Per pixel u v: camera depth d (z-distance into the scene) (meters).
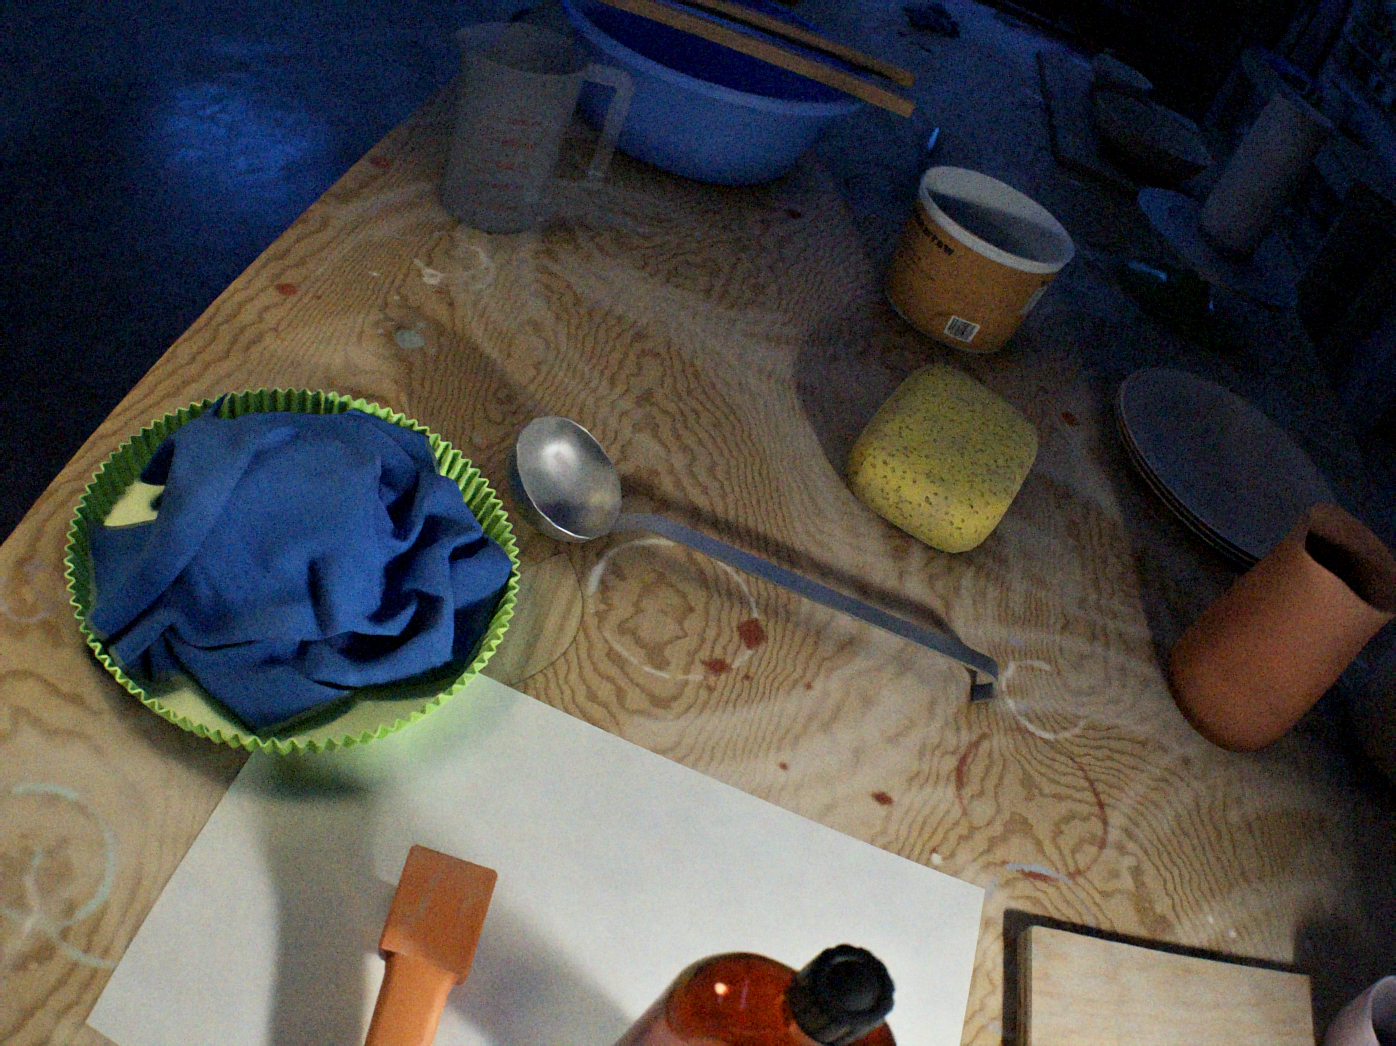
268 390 0.725
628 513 0.752
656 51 1.265
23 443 1.690
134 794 0.496
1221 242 1.221
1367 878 0.717
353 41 3.124
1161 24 5.091
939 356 1.030
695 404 0.860
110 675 0.537
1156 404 1.051
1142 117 1.668
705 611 0.711
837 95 1.186
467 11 3.527
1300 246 3.442
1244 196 1.176
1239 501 0.993
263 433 0.572
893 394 0.875
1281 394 1.257
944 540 0.808
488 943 0.509
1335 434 1.239
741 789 0.622
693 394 0.868
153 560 0.535
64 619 0.548
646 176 1.103
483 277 0.892
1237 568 0.948
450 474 0.707
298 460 0.581
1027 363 1.078
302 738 0.551
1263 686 0.718
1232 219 1.199
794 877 0.590
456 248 0.910
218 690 0.539
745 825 0.605
